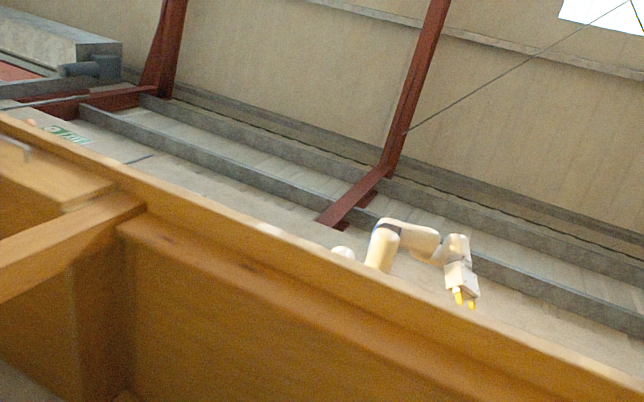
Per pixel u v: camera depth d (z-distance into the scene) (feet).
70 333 3.475
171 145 11.551
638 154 11.410
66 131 10.168
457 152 13.004
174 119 14.245
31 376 4.065
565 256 10.669
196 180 9.302
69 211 2.907
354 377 2.994
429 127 13.172
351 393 3.057
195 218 3.086
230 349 3.421
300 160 12.768
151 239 2.946
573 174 12.027
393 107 13.472
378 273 2.715
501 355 2.481
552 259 10.733
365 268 2.736
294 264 2.865
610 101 11.415
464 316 2.503
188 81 15.947
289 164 12.762
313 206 10.402
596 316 8.604
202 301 3.360
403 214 11.342
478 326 2.477
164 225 3.124
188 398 3.883
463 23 12.347
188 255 2.871
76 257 2.784
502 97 12.314
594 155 11.753
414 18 12.792
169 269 3.387
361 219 9.995
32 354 3.905
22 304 3.667
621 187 11.673
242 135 13.292
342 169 12.314
